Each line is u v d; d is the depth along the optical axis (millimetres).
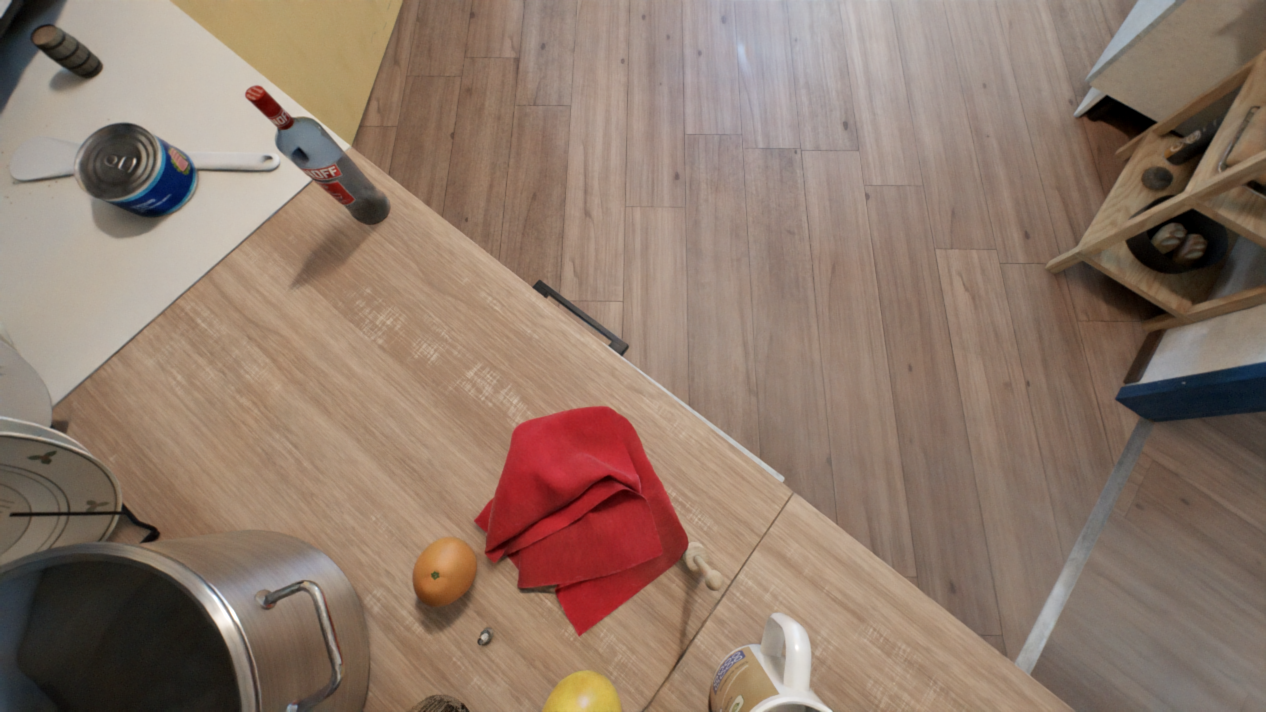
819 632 381
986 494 1193
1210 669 1089
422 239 475
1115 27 1606
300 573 346
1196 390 1082
